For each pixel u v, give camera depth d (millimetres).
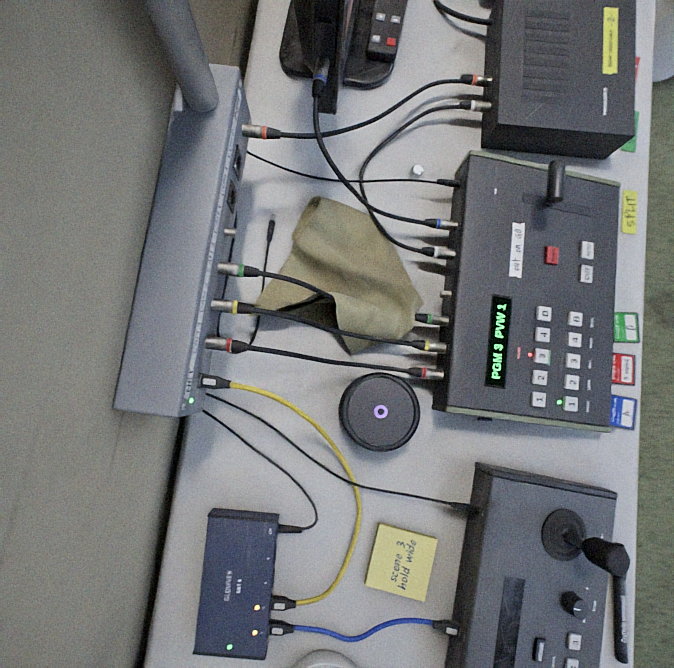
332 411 565
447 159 613
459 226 549
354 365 527
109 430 379
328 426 562
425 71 632
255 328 577
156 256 395
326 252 561
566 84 562
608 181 572
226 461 556
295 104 623
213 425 562
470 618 482
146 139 375
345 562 532
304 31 445
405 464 556
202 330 419
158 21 313
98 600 402
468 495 552
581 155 606
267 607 504
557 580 499
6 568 266
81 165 287
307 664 505
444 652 527
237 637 500
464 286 525
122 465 416
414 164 612
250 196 604
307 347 576
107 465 384
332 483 553
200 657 524
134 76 340
